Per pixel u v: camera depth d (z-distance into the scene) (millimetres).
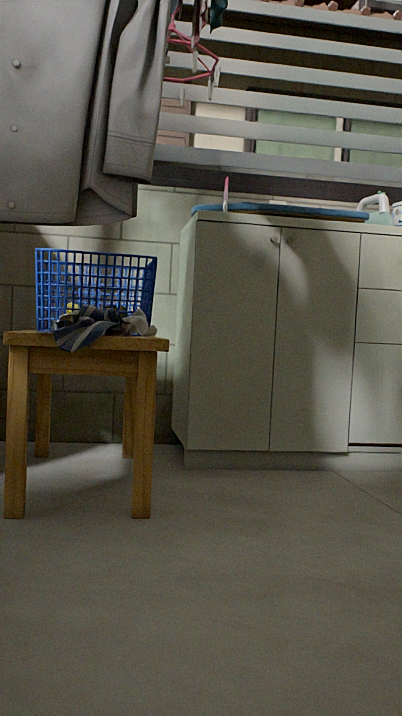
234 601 1068
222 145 5194
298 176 2758
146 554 1268
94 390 2418
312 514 1609
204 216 1988
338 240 2069
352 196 2538
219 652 896
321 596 1106
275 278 2042
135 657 872
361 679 844
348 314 2089
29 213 961
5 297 2345
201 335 2013
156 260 1700
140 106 978
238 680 827
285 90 5163
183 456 2258
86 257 2384
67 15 969
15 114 965
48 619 970
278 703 780
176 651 893
